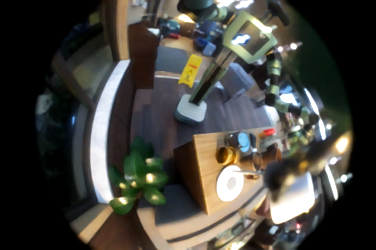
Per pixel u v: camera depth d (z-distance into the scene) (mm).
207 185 313
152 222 311
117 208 132
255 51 294
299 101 2618
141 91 1203
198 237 212
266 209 888
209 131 1446
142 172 278
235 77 1300
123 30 272
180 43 2415
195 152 360
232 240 483
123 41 383
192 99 1116
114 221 170
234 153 322
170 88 1440
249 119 2129
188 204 420
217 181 325
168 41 2200
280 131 3458
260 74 3830
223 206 299
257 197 428
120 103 650
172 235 208
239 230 795
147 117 1121
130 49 543
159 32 601
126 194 323
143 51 637
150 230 271
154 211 366
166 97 1346
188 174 511
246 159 373
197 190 386
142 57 708
